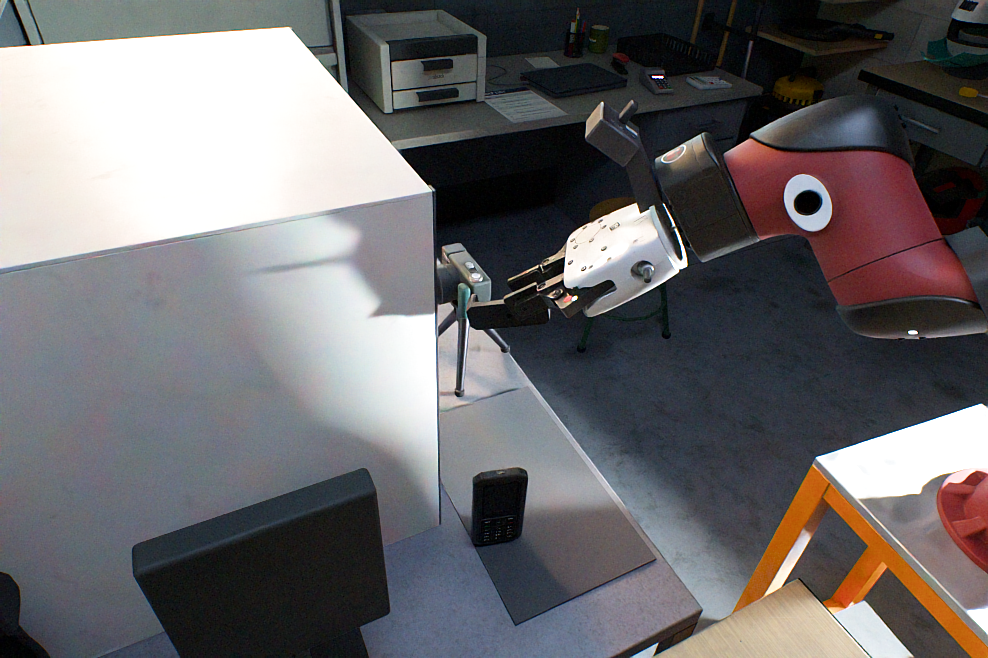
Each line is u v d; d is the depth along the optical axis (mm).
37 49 770
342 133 607
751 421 2082
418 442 697
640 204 567
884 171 478
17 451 491
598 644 699
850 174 484
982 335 2499
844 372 2292
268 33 866
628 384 2197
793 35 2997
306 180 527
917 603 1608
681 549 1701
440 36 2038
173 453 558
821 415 2117
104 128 593
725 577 1643
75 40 1655
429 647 690
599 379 2211
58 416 489
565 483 864
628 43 2643
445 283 915
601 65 2593
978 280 436
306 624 548
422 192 518
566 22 2703
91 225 457
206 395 538
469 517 816
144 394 511
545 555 778
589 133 525
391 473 707
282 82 713
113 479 546
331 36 1924
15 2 1537
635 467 1913
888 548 845
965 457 946
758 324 2496
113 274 446
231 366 533
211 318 499
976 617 750
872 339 2450
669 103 2291
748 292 2667
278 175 532
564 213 3134
